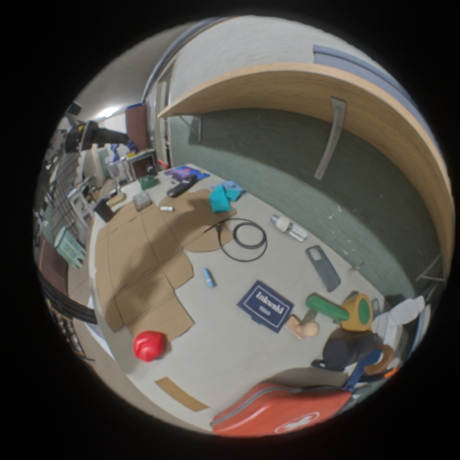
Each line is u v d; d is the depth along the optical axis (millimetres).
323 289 226
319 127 196
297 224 394
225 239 296
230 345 131
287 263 275
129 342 67
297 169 318
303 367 89
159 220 300
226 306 186
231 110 326
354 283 236
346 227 280
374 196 174
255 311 176
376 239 204
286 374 82
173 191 376
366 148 134
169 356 86
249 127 336
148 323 117
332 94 53
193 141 599
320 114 146
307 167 292
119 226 246
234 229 324
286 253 297
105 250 175
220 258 259
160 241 252
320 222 347
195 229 302
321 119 174
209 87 115
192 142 612
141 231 257
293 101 137
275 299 196
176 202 372
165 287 181
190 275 213
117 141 70
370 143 114
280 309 181
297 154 290
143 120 1235
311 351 116
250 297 195
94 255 147
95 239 179
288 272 256
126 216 281
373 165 141
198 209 362
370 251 230
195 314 162
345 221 276
